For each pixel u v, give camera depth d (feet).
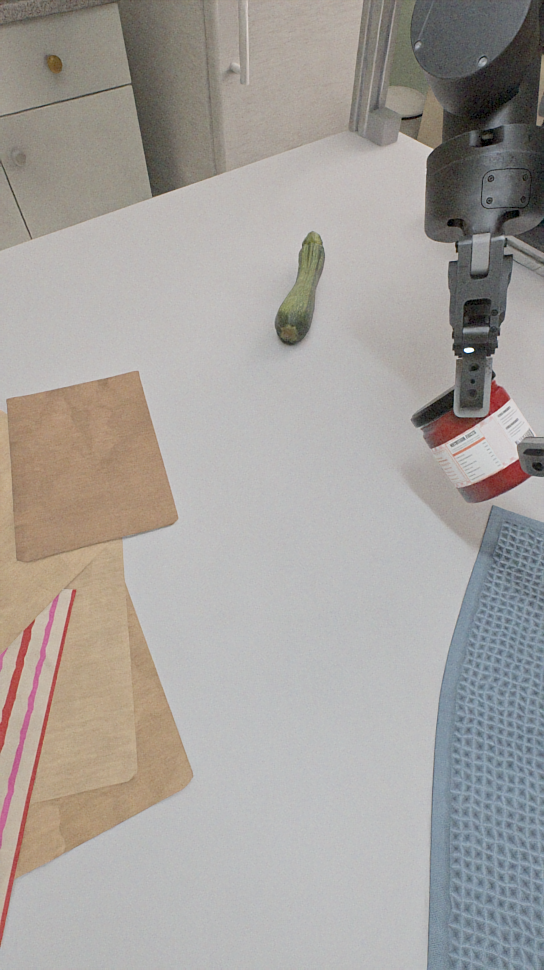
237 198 2.350
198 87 4.271
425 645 1.220
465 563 1.339
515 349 1.796
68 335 1.823
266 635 1.231
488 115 0.983
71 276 2.015
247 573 1.320
